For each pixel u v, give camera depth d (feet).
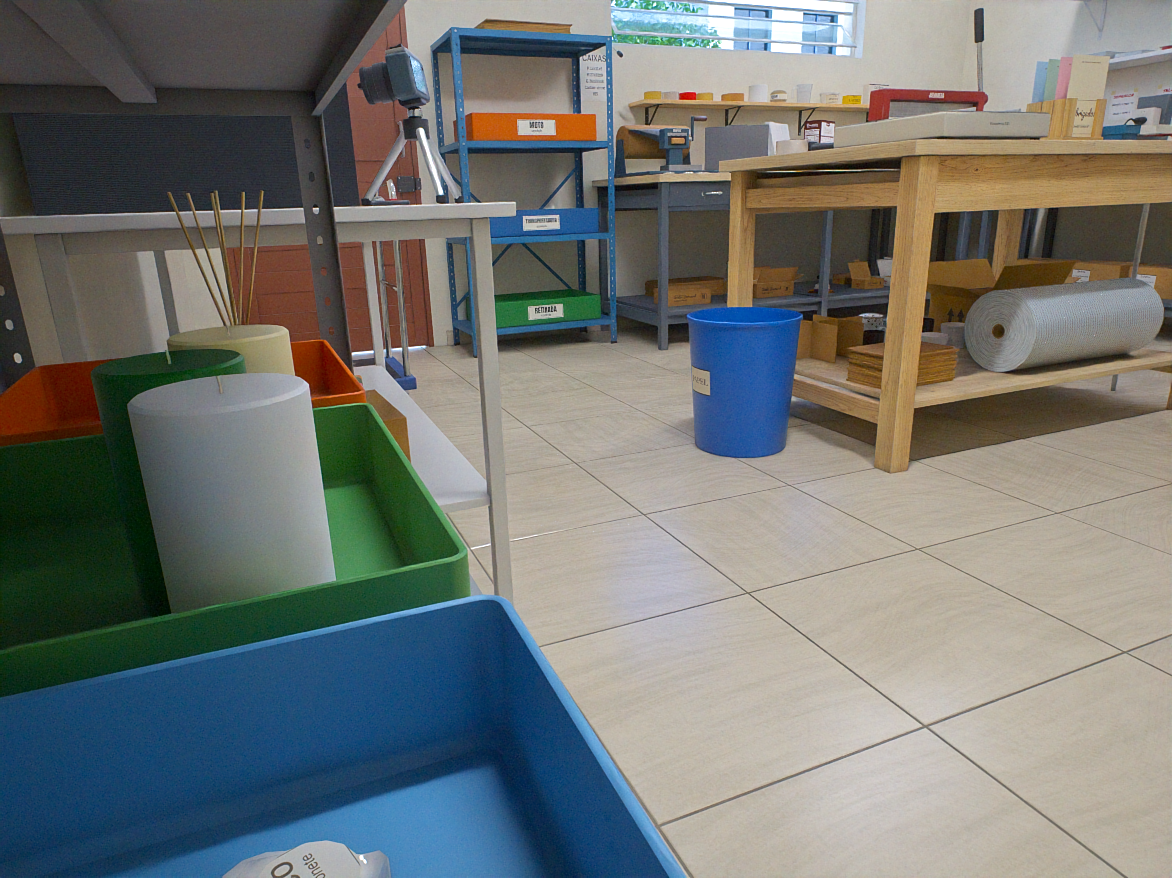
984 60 16.810
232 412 1.095
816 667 4.181
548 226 12.986
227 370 1.423
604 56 14.044
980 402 9.313
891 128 6.771
